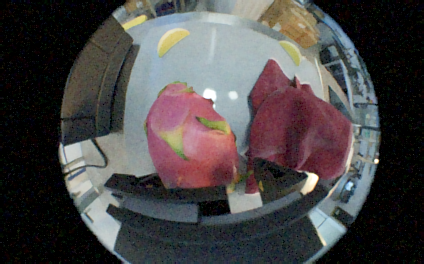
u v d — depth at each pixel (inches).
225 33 4.28
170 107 2.17
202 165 2.07
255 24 4.35
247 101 5.09
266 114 4.23
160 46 3.41
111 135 4.11
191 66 4.42
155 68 4.10
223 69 4.68
